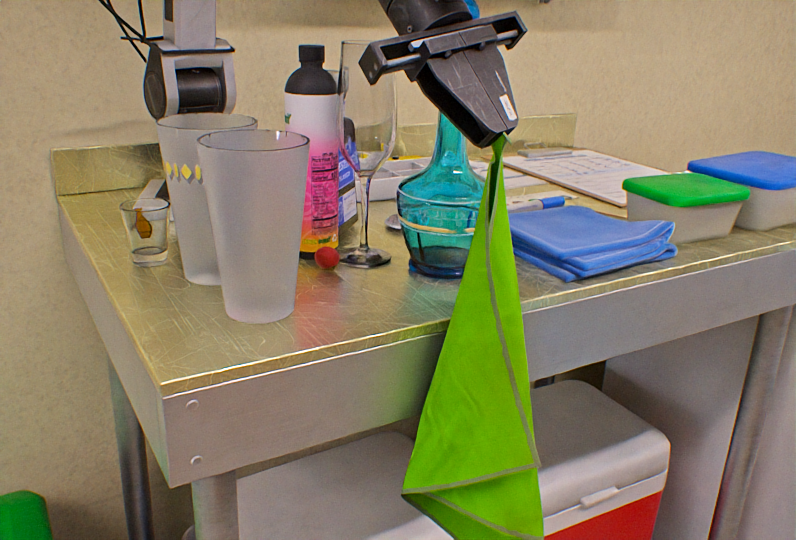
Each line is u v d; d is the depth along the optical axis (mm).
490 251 572
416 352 624
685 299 797
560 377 1594
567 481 1075
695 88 1514
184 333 585
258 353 558
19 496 988
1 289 956
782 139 1727
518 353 609
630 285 741
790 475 1157
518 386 614
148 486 1082
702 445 1297
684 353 1300
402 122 1183
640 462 1142
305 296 663
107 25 919
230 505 629
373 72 534
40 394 1027
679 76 1478
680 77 1481
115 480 1129
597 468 1105
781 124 1706
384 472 1075
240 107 1039
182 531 1223
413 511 996
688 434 1320
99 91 939
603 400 1288
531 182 1089
